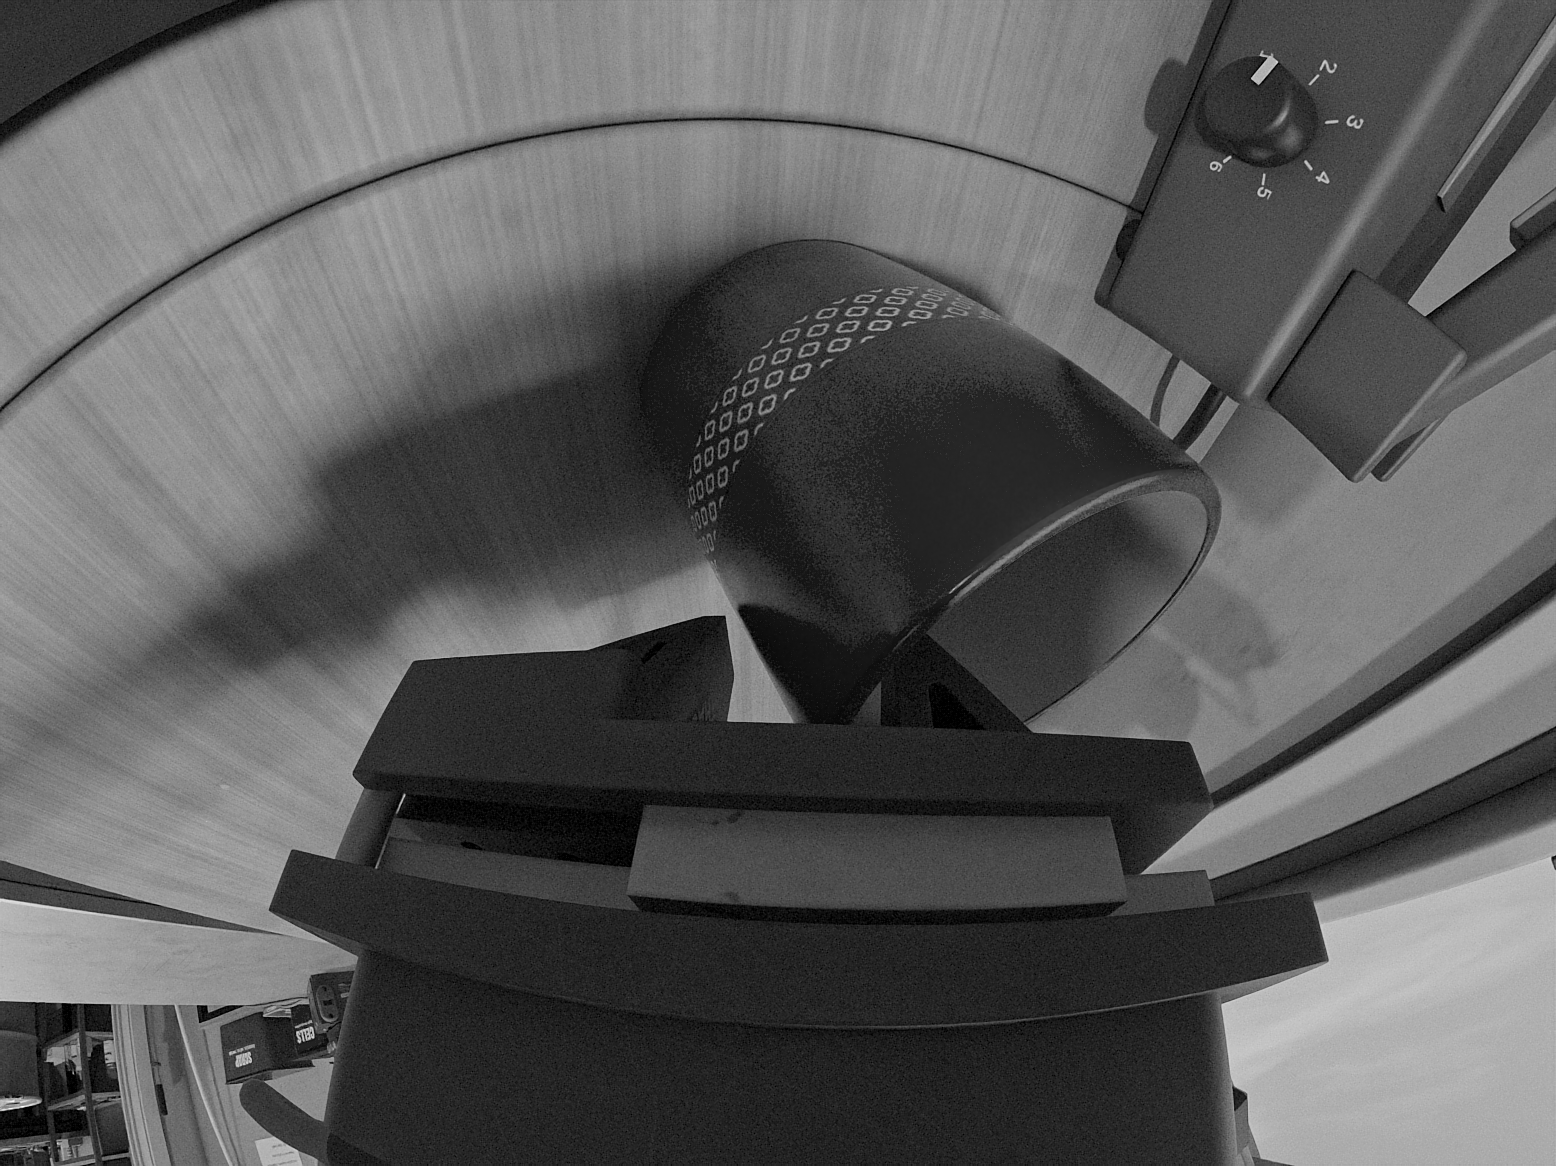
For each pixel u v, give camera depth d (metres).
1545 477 0.060
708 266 0.073
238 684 0.088
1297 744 0.240
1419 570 0.133
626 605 0.157
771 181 0.059
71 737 0.052
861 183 0.064
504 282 0.058
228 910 0.153
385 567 0.096
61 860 0.065
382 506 0.083
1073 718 0.448
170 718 0.076
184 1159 0.698
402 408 0.068
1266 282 0.059
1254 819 0.275
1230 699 0.282
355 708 0.124
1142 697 0.361
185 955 0.248
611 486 0.115
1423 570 0.131
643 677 0.052
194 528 0.053
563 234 0.055
